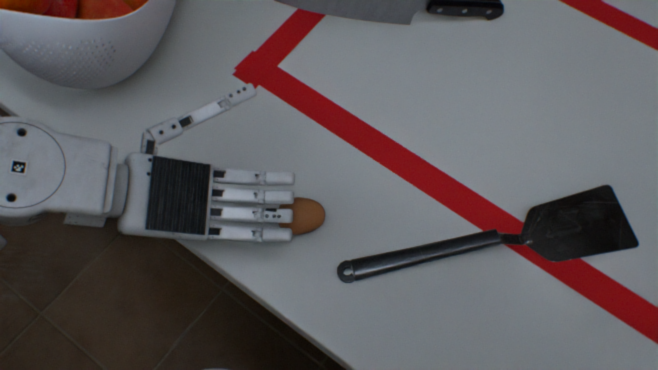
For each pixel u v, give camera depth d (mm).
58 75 614
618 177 696
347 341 596
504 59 771
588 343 605
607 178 695
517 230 660
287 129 709
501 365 592
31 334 1302
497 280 632
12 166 445
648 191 689
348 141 704
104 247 1400
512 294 626
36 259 1380
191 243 638
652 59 780
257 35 773
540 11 811
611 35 796
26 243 1397
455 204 671
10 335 1300
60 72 607
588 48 784
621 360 599
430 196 675
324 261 634
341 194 672
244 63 751
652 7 822
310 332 599
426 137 711
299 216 613
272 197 577
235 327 1325
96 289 1353
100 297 1345
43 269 1370
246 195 578
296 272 627
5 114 1556
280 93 732
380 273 616
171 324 1323
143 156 539
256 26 780
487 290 627
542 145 712
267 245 640
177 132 562
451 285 628
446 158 699
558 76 761
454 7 759
